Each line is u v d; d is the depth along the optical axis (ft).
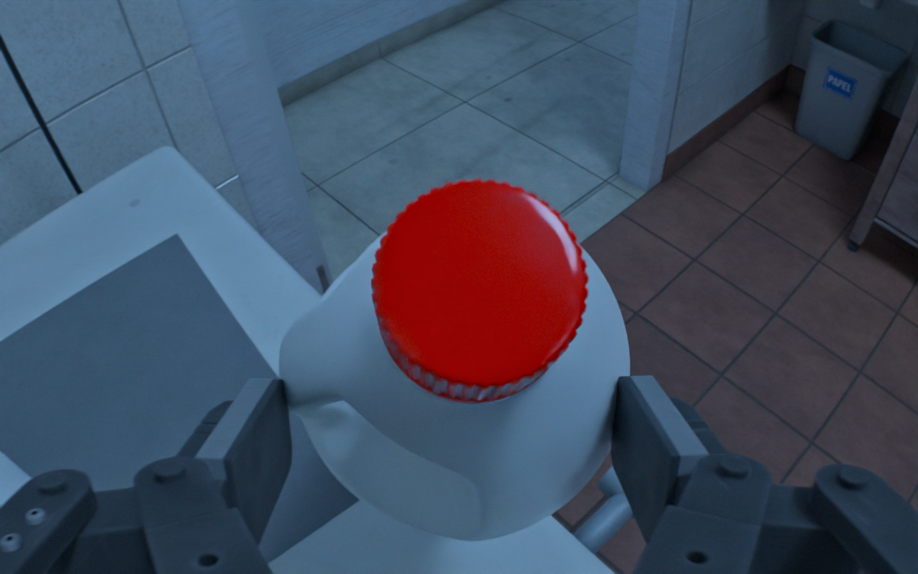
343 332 0.355
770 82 6.547
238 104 2.629
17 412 1.379
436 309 0.252
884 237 5.311
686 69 5.067
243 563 0.222
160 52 2.228
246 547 0.231
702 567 0.214
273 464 0.414
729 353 4.672
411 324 0.251
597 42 7.793
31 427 1.349
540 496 0.425
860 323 4.721
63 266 1.700
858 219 4.986
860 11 5.648
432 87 7.330
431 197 0.263
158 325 1.522
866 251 5.210
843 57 5.317
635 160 5.772
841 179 5.848
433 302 0.253
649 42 4.863
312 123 7.059
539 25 8.194
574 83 7.180
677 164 5.953
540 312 0.253
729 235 5.457
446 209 0.262
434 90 7.283
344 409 0.561
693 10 4.624
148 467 0.314
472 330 0.251
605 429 0.445
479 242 0.259
